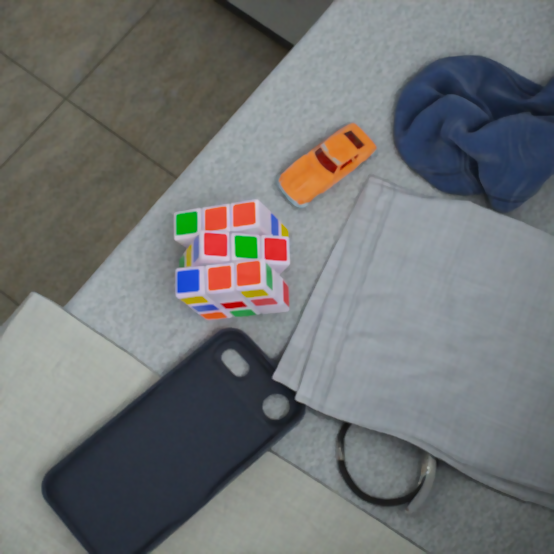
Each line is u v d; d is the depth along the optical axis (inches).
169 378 27.77
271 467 27.23
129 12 72.35
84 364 28.08
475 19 31.68
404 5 31.83
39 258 66.46
